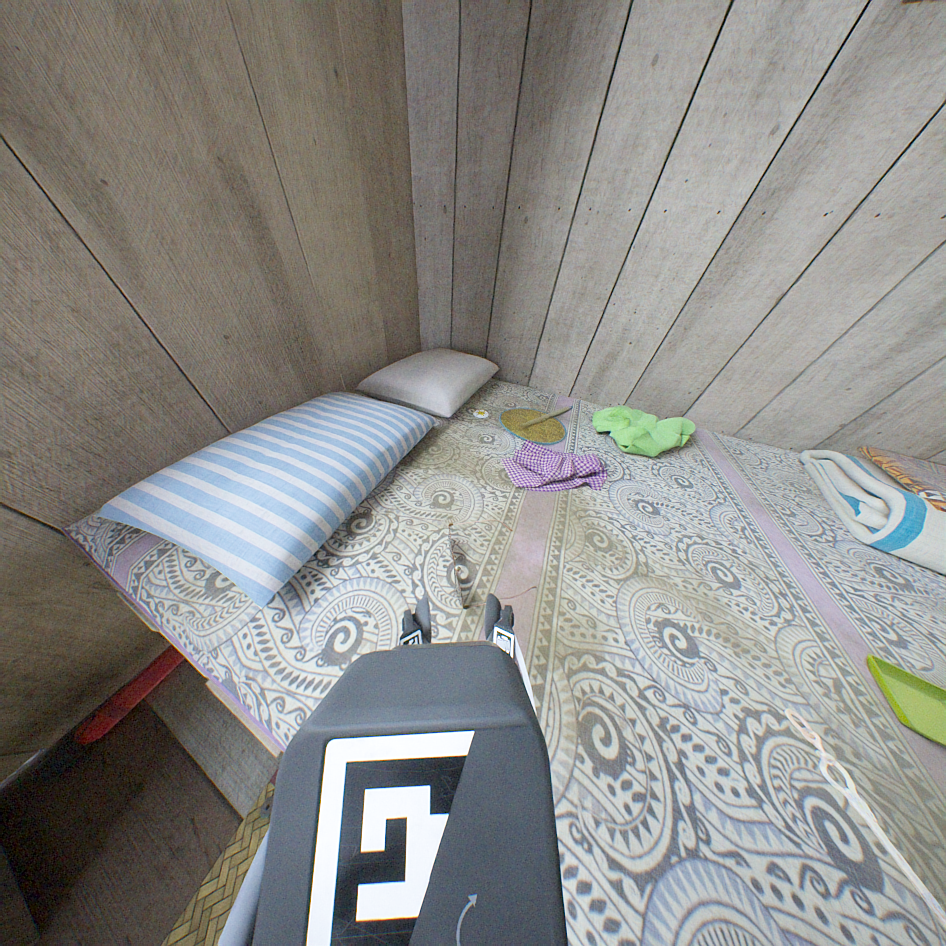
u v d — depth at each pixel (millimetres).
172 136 402
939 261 537
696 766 245
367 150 692
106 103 345
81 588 477
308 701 261
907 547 456
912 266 553
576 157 667
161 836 453
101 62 333
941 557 437
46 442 391
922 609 397
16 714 456
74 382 396
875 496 536
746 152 558
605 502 533
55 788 482
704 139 571
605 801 224
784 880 200
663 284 742
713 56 510
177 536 328
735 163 572
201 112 420
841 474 613
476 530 445
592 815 218
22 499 389
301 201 591
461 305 1041
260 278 569
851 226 556
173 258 445
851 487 572
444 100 711
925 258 546
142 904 405
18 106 299
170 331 471
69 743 498
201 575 347
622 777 236
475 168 769
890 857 214
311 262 657
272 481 362
